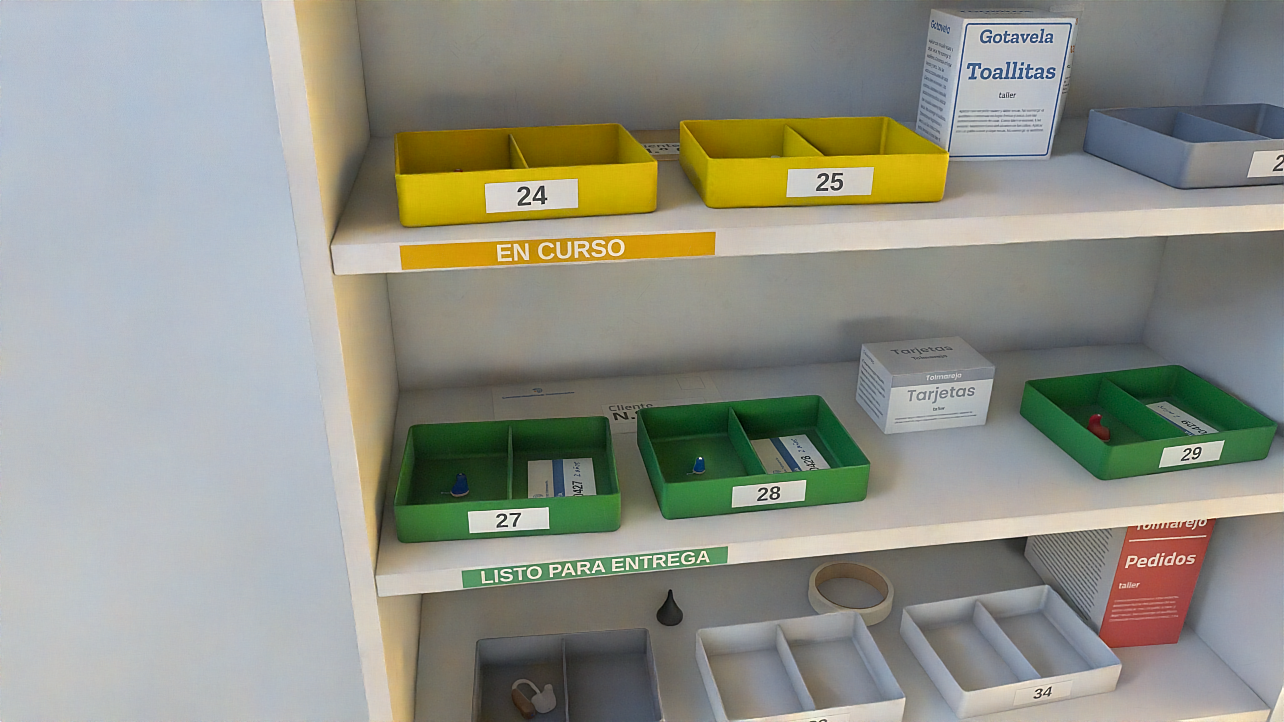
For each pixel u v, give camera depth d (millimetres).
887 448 877
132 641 1063
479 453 856
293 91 558
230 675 1103
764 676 967
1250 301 930
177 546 1022
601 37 859
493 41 846
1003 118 787
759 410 889
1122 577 968
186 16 811
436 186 622
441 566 720
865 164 671
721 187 666
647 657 983
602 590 1087
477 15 835
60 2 792
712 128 772
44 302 893
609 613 1052
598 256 631
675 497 764
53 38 802
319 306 614
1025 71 772
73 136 837
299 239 594
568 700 936
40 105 822
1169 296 1040
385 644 749
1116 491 816
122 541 1010
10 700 1071
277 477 1006
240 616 1072
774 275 983
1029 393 914
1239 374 949
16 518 980
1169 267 1038
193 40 819
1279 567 915
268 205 887
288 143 569
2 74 808
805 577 1110
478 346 966
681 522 772
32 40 801
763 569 1122
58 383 927
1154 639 1009
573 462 842
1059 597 1028
